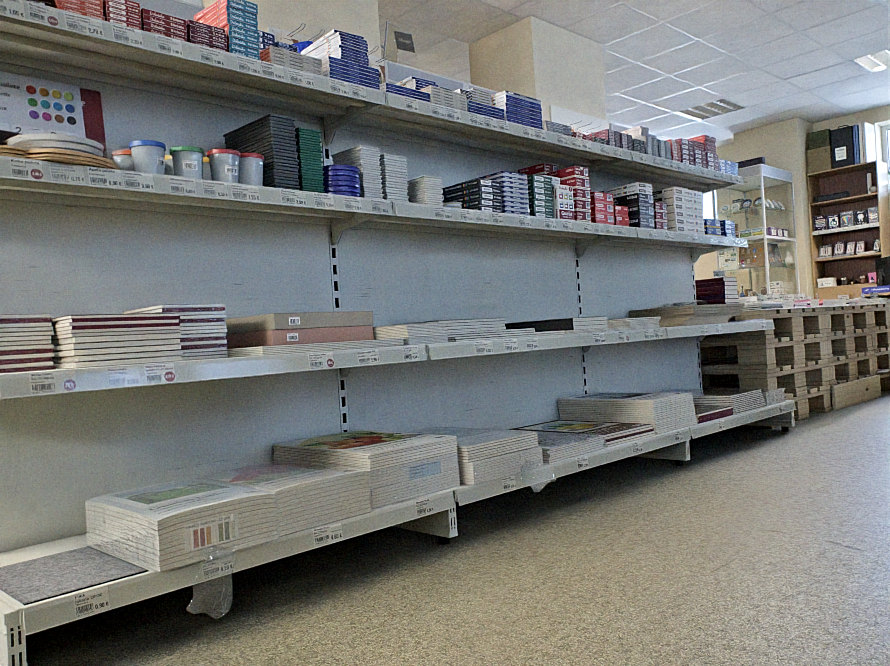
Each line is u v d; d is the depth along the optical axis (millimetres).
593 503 2302
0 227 1640
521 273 2871
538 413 2901
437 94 2209
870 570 1570
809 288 9181
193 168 1673
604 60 6746
